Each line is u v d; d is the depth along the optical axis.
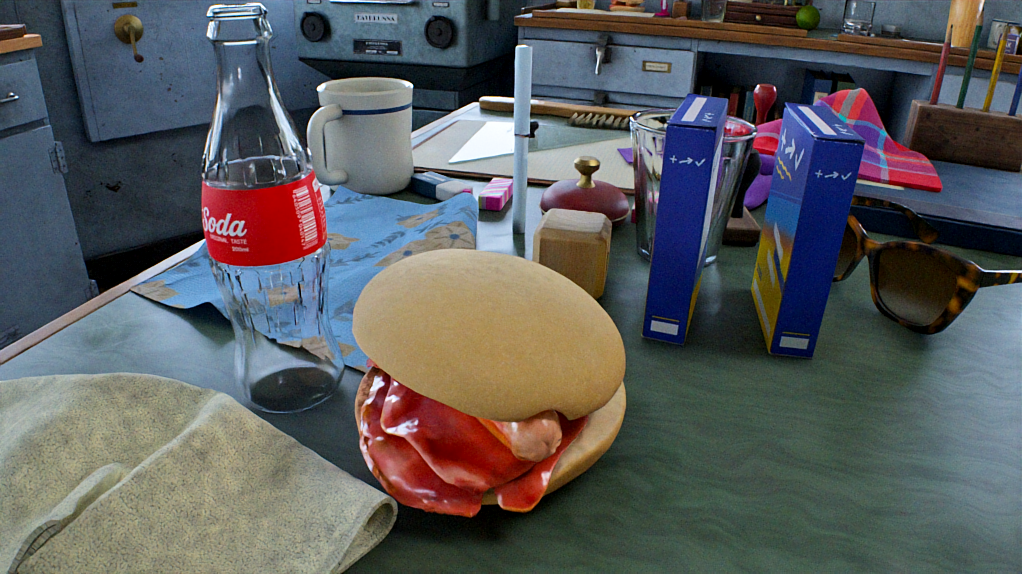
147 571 0.211
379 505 0.236
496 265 0.274
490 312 0.242
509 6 2.209
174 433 0.276
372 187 0.575
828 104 0.713
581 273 0.406
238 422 0.267
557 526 0.252
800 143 0.339
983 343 0.381
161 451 0.236
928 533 0.248
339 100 0.542
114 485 0.242
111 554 0.211
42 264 1.694
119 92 2.077
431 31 1.928
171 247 2.427
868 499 0.265
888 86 2.150
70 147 2.099
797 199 0.335
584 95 2.036
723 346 0.373
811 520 0.255
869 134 0.689
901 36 1.968
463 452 0.249
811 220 0.329
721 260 0.480
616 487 0.271
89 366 0.336
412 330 0.235
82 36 1.944
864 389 0.337
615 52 1.936
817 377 0.346
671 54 1.890
